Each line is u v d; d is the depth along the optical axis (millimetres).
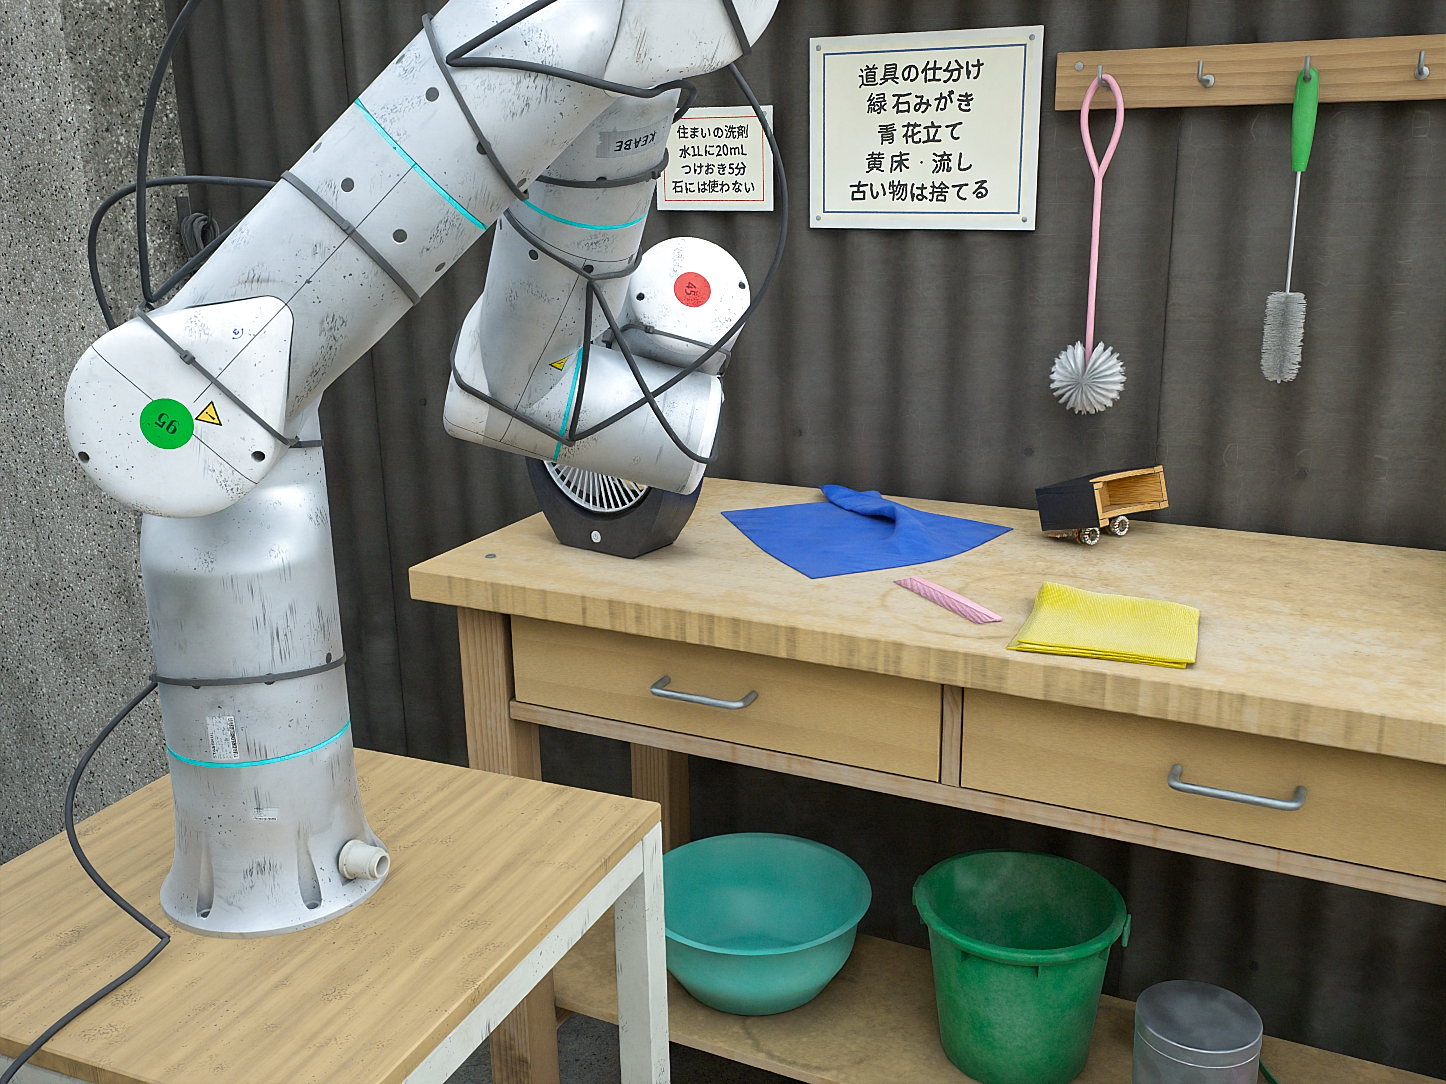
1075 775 1277
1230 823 1223
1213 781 1220
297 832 967
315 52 2019
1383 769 1152
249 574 910
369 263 811
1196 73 1481
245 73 2092
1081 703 1211
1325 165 1471
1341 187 1470
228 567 906
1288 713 1133
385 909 991
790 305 1785
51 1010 885
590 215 966
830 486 1751
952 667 1258
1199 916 1752
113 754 1800
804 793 1968
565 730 2141
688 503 1536
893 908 1953
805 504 1742
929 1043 1629
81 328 1621
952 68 1608
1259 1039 1390
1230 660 1213
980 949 1477
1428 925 1638
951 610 1347
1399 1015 1671
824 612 1355
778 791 2003
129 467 815
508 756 1582
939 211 1658
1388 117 1445
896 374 1752
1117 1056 1600
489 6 788
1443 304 1467
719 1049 1634
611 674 1488
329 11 2003
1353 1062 1584
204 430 813
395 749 2326
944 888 1642
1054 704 1268
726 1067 1877
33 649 1818
